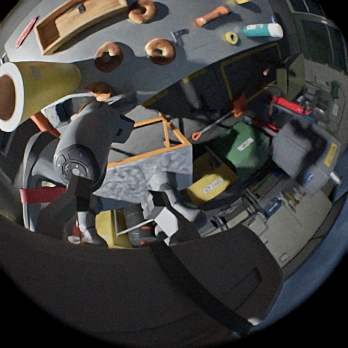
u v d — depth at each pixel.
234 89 1.443
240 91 1.485
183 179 0.871
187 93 1.306
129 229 1.328
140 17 0.265
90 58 0.309
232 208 3.304
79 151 0.136
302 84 1.086
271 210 2.360
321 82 1.276
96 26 0.251
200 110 1.346
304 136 0.944
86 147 0.142
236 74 1.334
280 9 0.694
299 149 0.926
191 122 1.513
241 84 1.431
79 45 0.268
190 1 0.268
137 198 0.836
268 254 0.051
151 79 0.418
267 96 1.690
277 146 1.284
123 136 0.297
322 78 1.174
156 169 0.746
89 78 0.345
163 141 1.481
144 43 0.340
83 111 0.208
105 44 0.289
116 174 0.677
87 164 0.143
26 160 0.134
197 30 0.351
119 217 1.800
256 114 1.811
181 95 1.300
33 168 0.144
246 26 0.343
